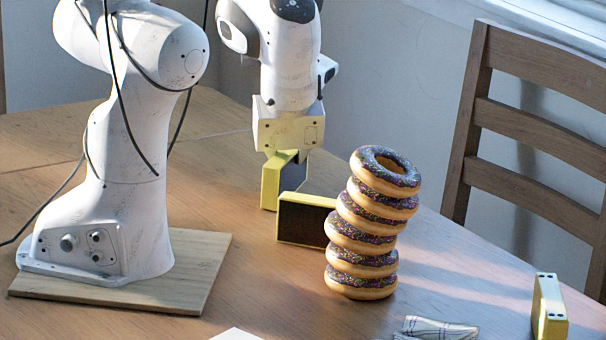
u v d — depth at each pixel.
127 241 2.407
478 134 3.128
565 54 2.933
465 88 3.105
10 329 2.294
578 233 2.930
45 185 2.764
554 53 2.954
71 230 2.424
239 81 3.918
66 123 3.036
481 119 3.091
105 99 3.166
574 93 2.930
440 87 3.323
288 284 2.473
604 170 2.868
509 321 2.403
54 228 2.431
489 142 3.230
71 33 2.370
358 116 3.561
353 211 2.399
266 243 2.603
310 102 2.646
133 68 2.300
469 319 2.402
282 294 2.442
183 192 2.770
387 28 3.430
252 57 2.613
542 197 3.000
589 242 2.908
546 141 2.986
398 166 2.425
